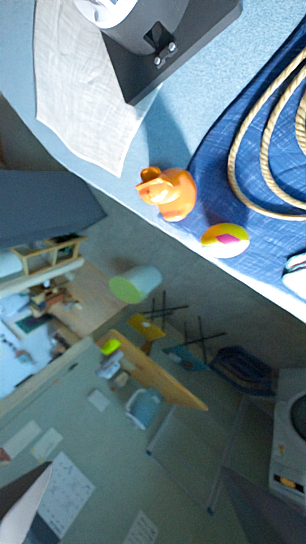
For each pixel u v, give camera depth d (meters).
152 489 1.102
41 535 0.873
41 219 1.192
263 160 0.211
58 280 3.199
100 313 2.963
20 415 1.131
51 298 3.090
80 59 0.265
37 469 0.064
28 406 1.172
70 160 0.387
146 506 1.047
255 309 1.282
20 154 1.793
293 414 1.073
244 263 0.299
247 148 0.218
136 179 0.324
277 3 0.155
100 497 1.014
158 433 1.267
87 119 0.312
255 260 0.287
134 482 1.097
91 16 0.169
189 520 1.066
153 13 0.166
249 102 0.196
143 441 1.244
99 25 0.172
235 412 1.589
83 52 0.258
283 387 1.286
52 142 0.387
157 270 1.613
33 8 0.263
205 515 1.101
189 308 1.669
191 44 0.186
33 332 4.636
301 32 0.156
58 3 0.242
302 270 0.250
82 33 0.246
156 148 0.276
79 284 2.779
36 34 0.280
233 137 0.219
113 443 1.186
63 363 1.385
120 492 1.051
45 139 0.393
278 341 1.325
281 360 1.408
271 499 0.052
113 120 0.288
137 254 1.653
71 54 0.268
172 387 1.121
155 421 1.346
